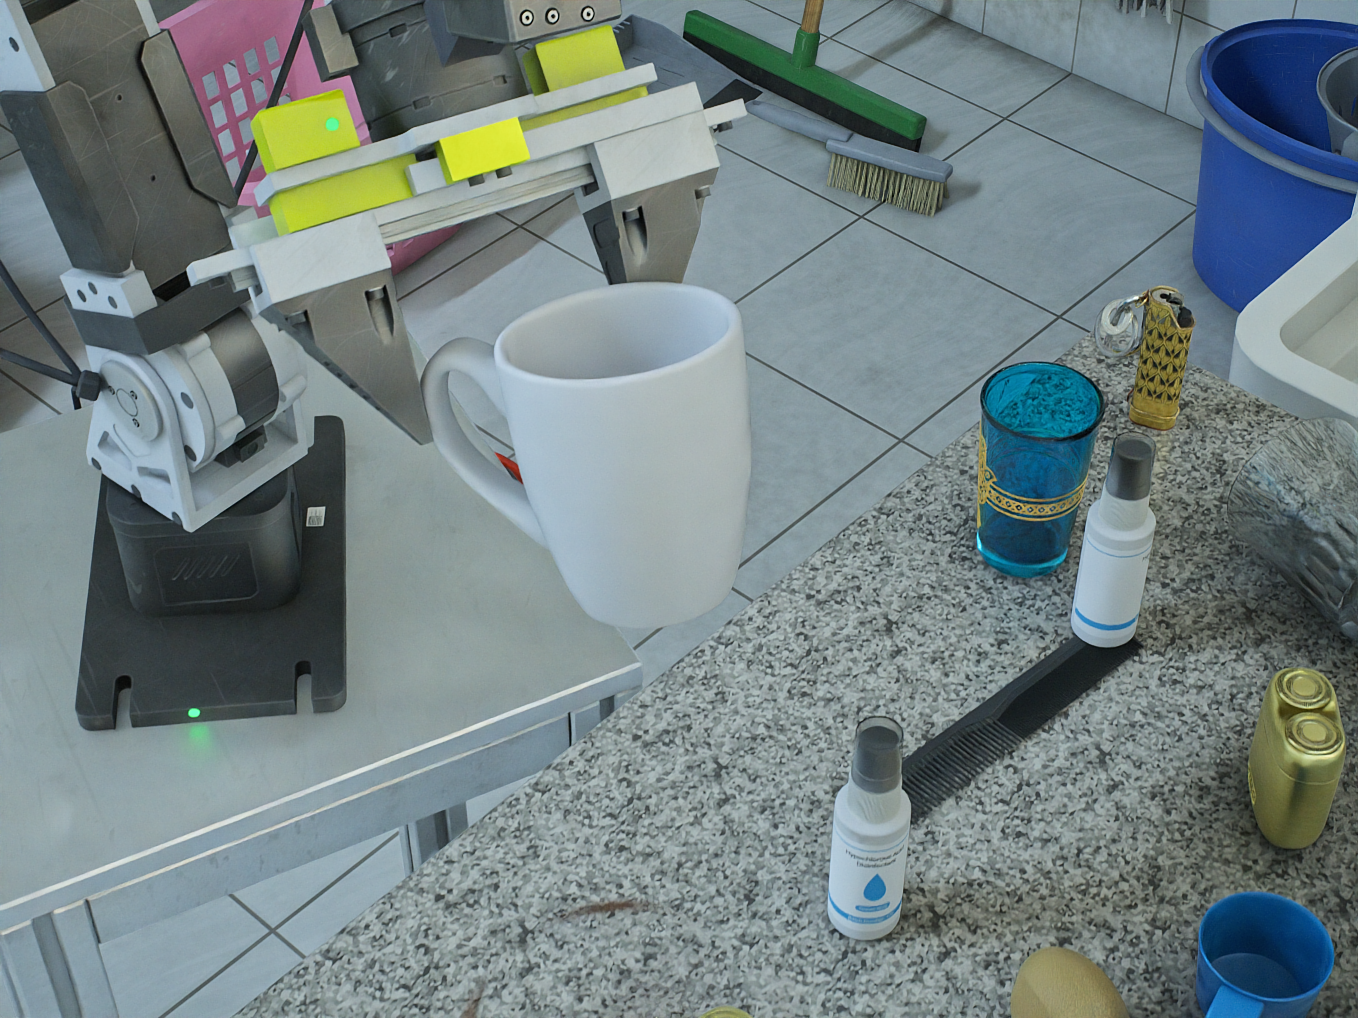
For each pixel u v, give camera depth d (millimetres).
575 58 801
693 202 794
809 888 942
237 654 1099
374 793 1075
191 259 1009
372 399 773
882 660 1038
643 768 990
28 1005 1048
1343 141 2468
